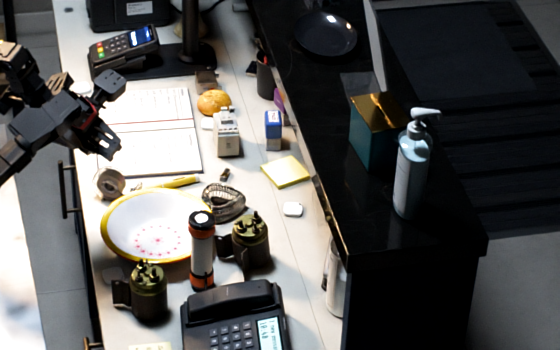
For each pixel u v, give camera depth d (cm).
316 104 237.3
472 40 456.0
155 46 296.0
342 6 264.1
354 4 264.8
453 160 402.7
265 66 287.4
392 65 248.1
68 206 380.1
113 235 250.8
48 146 401.8
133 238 254.7
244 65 303.7
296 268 250.6
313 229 259.6
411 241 209.1
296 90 240.6
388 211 214.7
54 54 441.3
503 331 346.7
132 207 257.8
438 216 214.2
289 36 254.7
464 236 210.5
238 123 286.1
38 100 248.3
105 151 231.4
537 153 407.0
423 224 212.5
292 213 262.0
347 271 208.1
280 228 259.5
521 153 406.7
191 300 234.4
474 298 356.1
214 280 247.2
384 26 461.0
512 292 358.5
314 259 252.8
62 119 220.6
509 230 377.9
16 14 445.1
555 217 383.3
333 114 235.1
